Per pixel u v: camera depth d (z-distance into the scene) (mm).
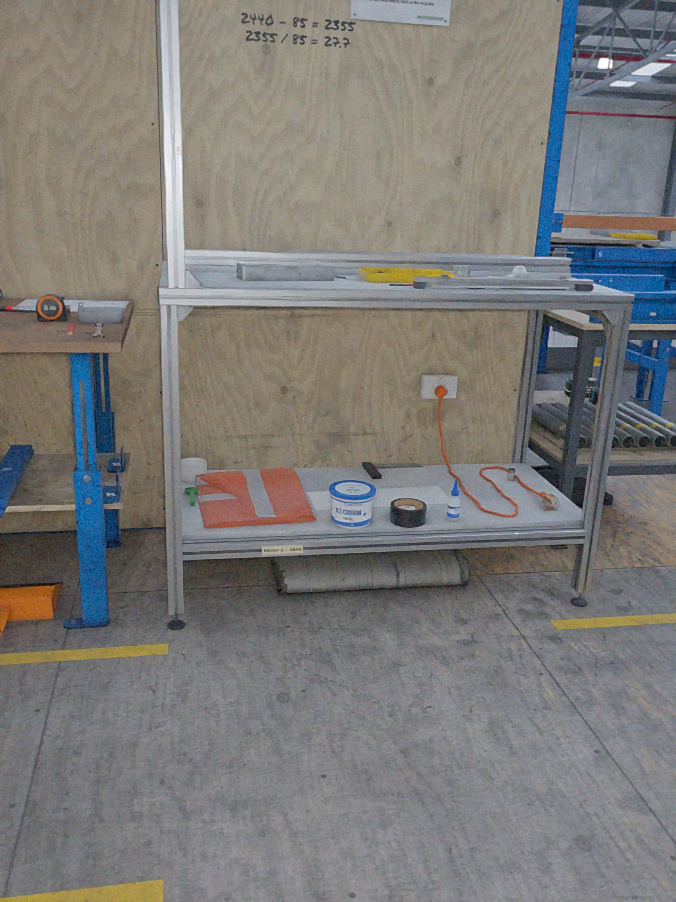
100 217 2507
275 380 2761
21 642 2160
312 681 2044
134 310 2609
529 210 2734
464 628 2313
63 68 2367
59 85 2378
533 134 2659
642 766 1797
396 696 1999
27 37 2328
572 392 2695
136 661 2097
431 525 2335
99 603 2225
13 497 2220
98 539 2168
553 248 4529
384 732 1869
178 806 1630
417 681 2062
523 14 2541
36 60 2349
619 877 1509
